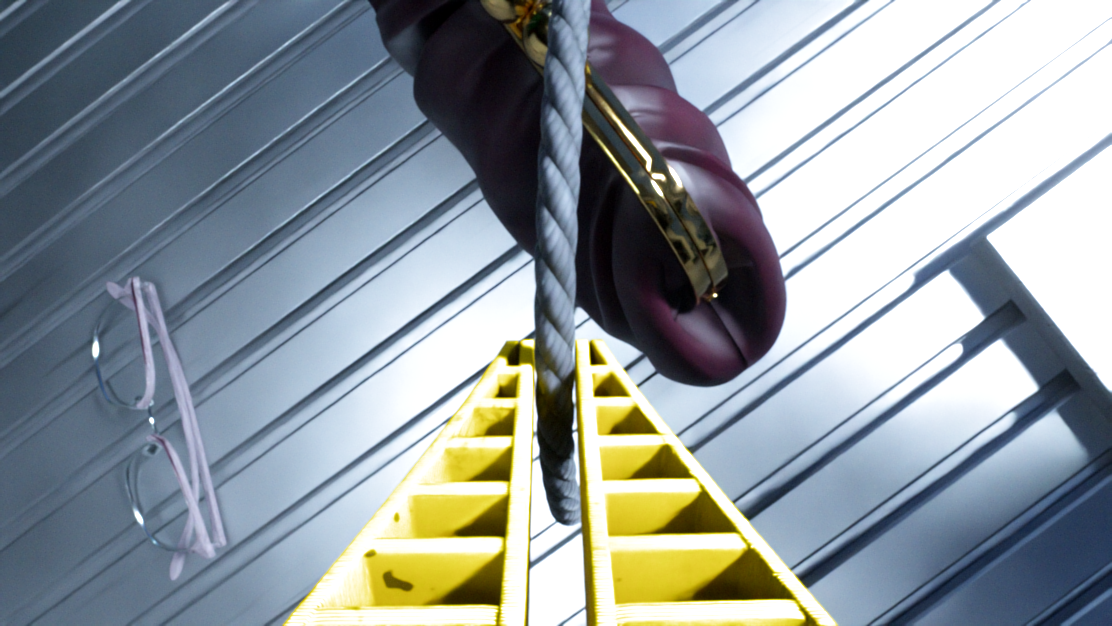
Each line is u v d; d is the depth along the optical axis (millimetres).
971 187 349
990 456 337
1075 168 331
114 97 395
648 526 83
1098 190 327
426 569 73
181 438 369
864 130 356
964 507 336
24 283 385
